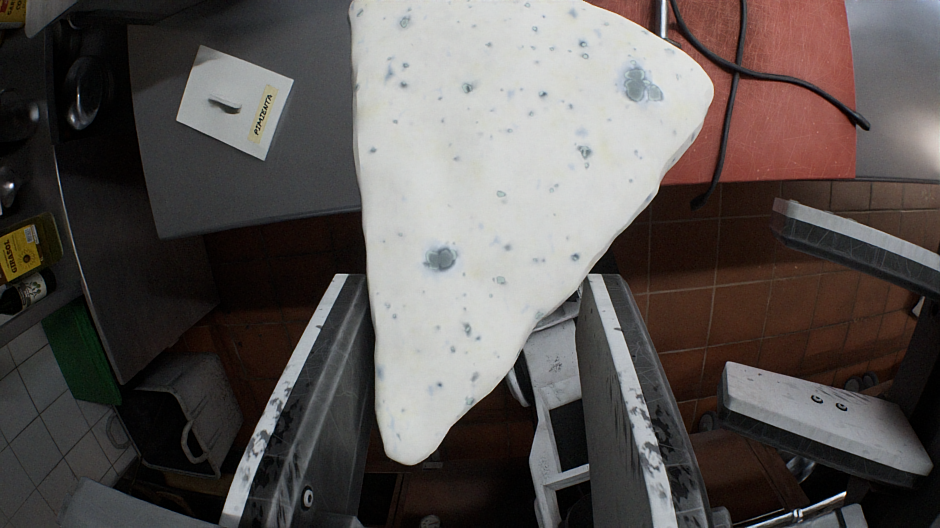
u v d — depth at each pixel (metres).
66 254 0.837
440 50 0.082
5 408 0.847
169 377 1.305
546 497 0.552
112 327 0.805
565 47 0.081
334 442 0.064
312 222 1.356
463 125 0.081
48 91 0.691
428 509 1.240
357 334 0.078
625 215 0.080
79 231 0.715
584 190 0.079
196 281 1.166
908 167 0.416
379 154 0.083
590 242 0.080
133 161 0.896
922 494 0.050
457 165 0.081
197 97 0.436
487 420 1.598
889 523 0.058
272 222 0.501
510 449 1.649
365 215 0.084
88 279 0.739
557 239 0.079
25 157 0.743
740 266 1.342
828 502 0.909
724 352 1.462
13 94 0.675
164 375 1.355
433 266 0.080
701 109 0.080
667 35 0.346
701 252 1.333
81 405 1.249
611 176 0.079
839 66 0.348
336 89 0.439
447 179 0.082
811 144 0.386
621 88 0.079
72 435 1.160
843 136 0.377
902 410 0.074
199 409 1.359
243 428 1.697
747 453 1.223
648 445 0.052
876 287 1.336
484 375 0.079
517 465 1.408
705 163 0.406
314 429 0.058
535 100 0.080
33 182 0.768
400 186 0.082
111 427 1.397
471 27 0.081
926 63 0.350
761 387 0.085
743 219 1.284
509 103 0.081
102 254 0.789
